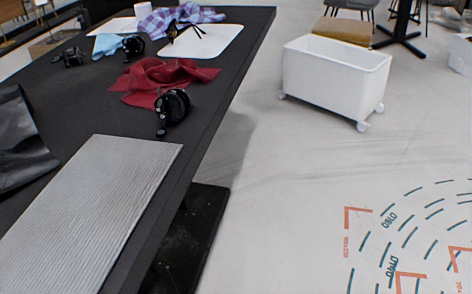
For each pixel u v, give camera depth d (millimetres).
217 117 573
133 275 327
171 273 1122
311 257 1156
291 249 1191
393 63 2522
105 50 833
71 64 786
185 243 1226
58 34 3509
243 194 1437
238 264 1154
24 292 292
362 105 1670
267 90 2204
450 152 1574
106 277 310
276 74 2405
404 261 1099
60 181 431
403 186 1406
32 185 433
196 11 974
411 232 1199
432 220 1234
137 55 819
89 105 615
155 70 629
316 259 1147
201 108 573
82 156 475
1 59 3437
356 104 1686
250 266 1145
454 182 1396
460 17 3534
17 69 3041
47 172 455
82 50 907
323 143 1698
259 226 1289
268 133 1797
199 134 509
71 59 777
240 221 1316
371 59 1756
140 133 522
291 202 1381
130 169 444
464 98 2031
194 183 1492
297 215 1322
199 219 1319
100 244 343
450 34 3209
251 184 1485
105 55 845
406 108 1945
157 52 824
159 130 508
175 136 508
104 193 408
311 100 1903
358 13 3831
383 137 1712
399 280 1040
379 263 1106
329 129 1798
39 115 601
